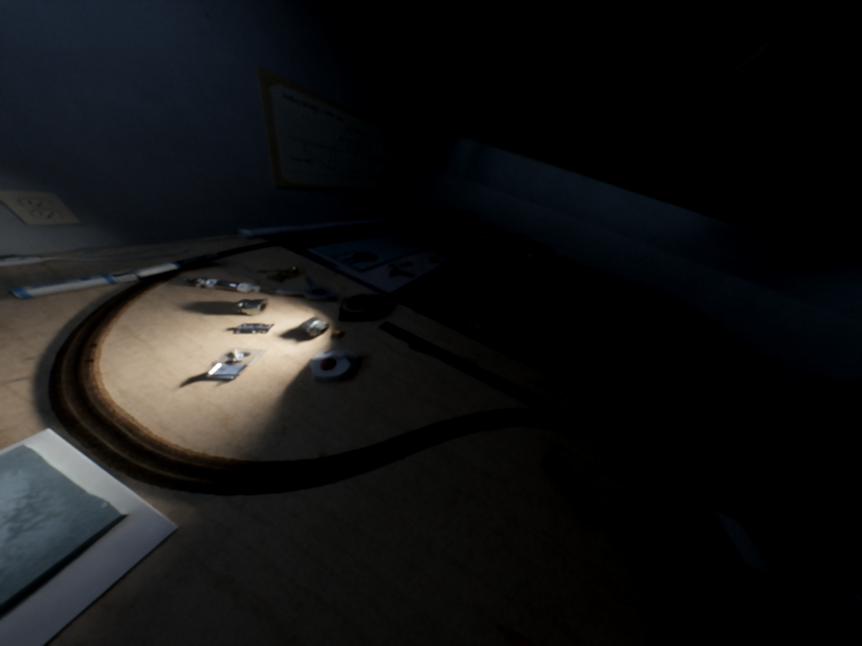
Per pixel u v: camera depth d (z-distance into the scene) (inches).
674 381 64.89
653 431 26.05
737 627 13.95
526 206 96.01
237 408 15.85
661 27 20.13
